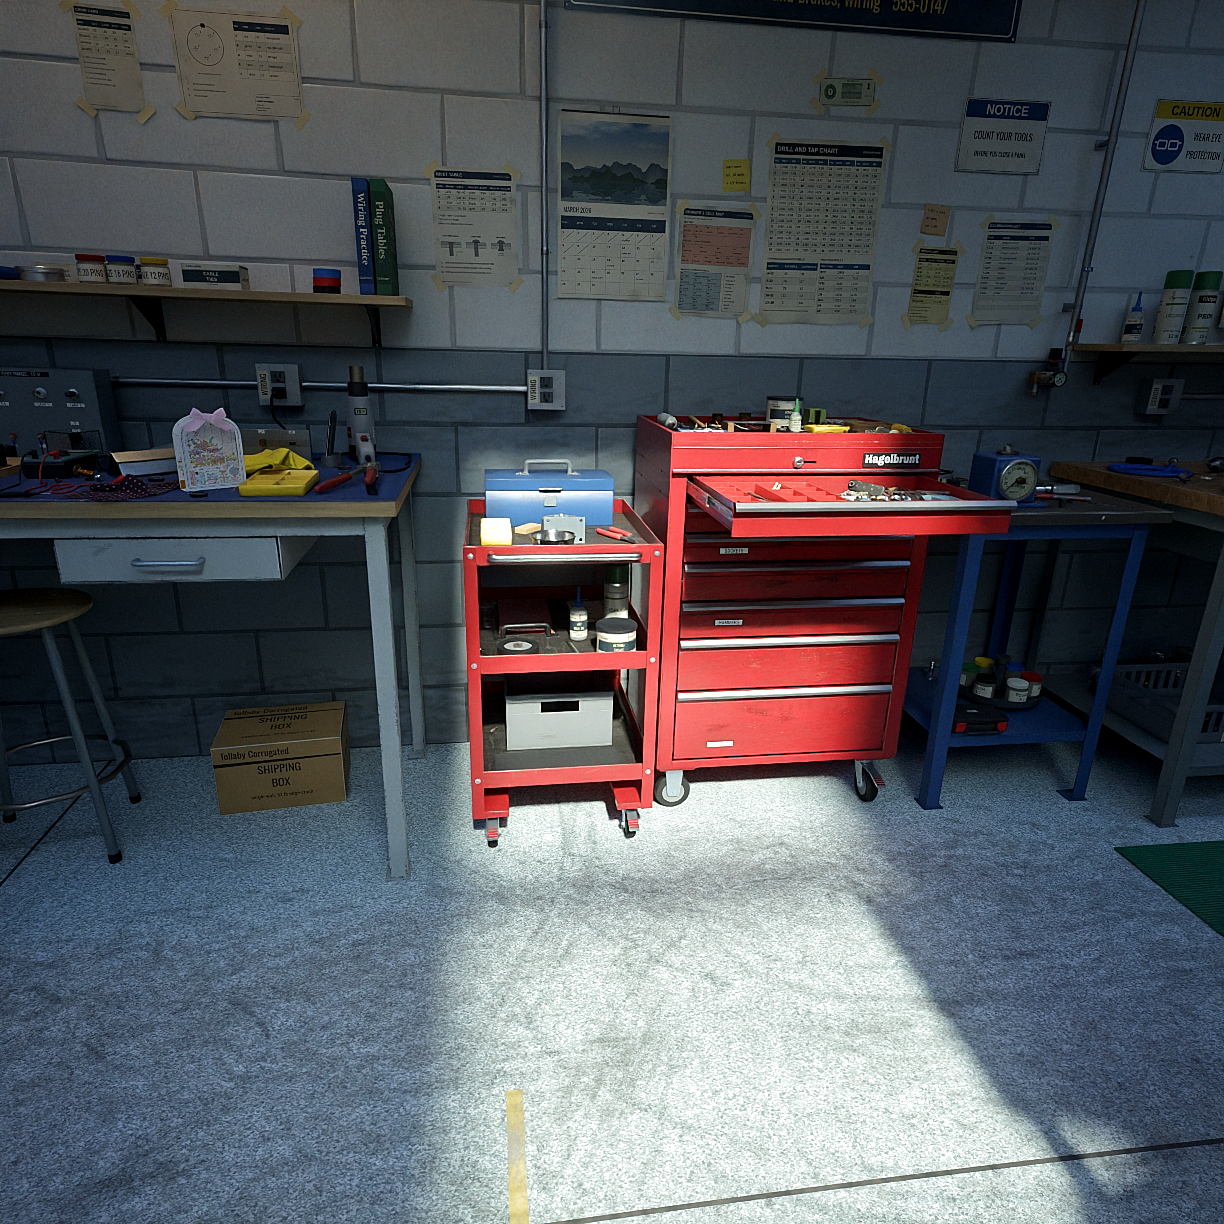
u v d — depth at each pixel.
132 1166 1.277
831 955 1.737
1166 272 2.450
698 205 2.193
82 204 1.993
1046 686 2.693
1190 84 2.288
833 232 2.267
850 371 2.402
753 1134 1.344
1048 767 2.543
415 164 2.066
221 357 2.144
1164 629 2.860
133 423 2.162
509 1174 1.271
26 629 1.771
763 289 2.288
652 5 2.032
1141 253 2.420
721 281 2.264
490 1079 1.430
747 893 1.923
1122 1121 1.390
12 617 1.802
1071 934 1.822
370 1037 1.509
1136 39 2.177
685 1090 1.418
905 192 2.264
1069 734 2.290
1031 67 2.212
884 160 2.228
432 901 1.870
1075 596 2.763
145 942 1.732
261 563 1.670
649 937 1.774
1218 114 2.322
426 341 2.202
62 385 1.969
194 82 1.947
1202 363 2.561
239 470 1.714
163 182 2.003
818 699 2.174
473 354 2.231
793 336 2.344
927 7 2.125
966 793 2.381
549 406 2.251
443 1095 1.398
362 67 1.986
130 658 2.358
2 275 1.860
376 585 1.708
